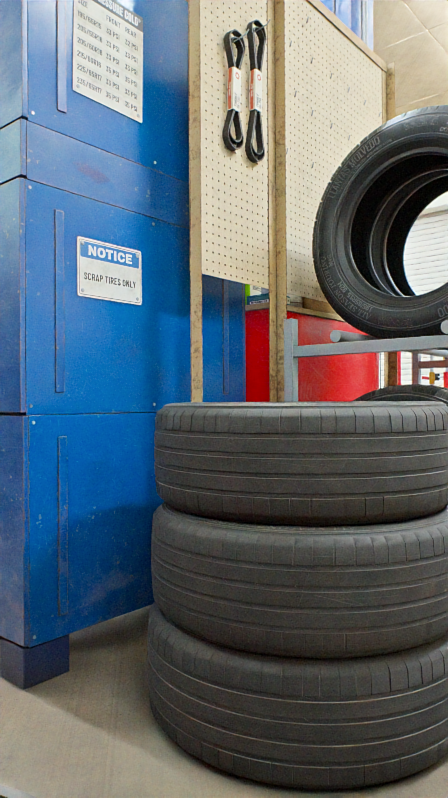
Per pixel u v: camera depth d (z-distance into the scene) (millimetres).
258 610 960
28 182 1330
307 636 942
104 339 1486
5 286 1349
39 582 1342
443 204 7504
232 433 1013
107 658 1476
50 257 1371
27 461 1322
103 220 1487
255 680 969
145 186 1594
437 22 5509
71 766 1040
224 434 1020
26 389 1321
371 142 1690
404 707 970
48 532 1360
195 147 1570
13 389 1327
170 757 1064
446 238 7760
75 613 1414
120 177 1529
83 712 1220
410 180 1784
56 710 1229
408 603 966
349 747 946
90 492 1450
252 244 1789
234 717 980
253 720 967
